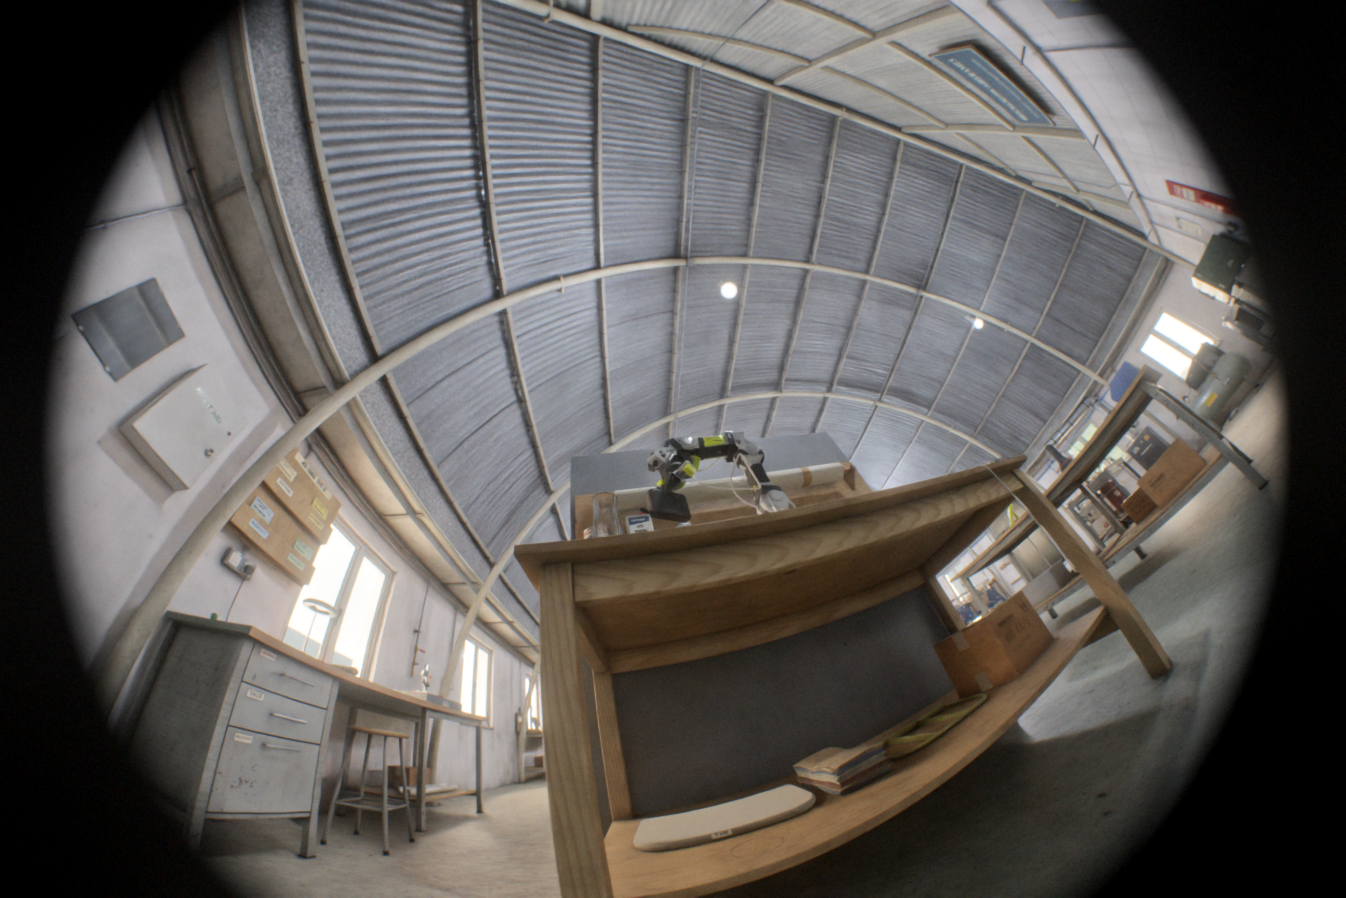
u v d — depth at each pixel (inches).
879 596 46.98
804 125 120.41
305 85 20.58
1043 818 8.32
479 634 142.30
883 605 48.49
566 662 17.51
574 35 58.75
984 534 236.99
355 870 14.53
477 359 97.31
